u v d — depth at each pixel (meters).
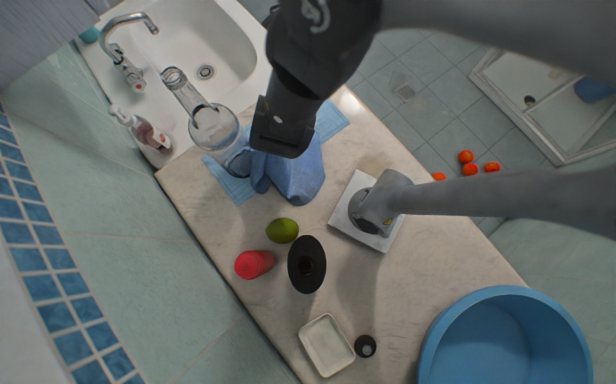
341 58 0.158
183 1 0.775
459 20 0.105
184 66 0.833
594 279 0.660
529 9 0.086
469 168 1.430
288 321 0.519
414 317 0.519
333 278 0.536
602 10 0.074
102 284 0.249
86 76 0.624
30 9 0.240
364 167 0.586
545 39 0.090
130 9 0.726
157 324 0.280
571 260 0.793
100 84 0.671
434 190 0.285
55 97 0.407
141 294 0.291
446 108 1.596
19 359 0.142
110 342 0.211
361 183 0.559
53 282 0.200
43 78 0.408
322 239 0.553
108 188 0.382
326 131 0.604
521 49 0.100
